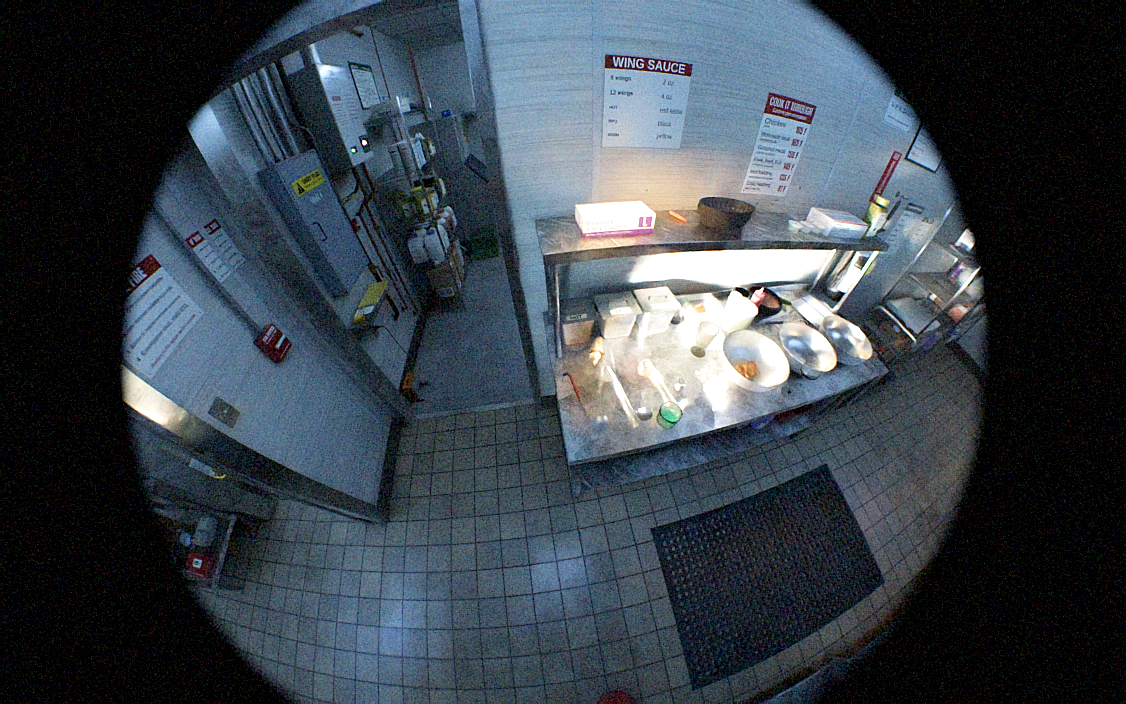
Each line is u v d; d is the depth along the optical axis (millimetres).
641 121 735
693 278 1291
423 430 1924
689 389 1012
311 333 1153
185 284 528
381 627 1083
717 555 1265
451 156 2755
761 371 1030
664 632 1057
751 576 1158
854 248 857
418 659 992
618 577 1267
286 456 892
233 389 699
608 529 1443
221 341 667
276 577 1174
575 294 1272
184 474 903
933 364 1899
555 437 1850
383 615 1127
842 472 1438
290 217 972
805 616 950
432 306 2697
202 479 1009
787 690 669
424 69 2825
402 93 2277
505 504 1570
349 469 1281
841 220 810
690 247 800
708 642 982
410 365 2263
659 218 907
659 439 892
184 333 526
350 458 1311
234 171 607
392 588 1231
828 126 715
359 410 1481
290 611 1055
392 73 2005
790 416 1416
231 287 713
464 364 2325
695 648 974
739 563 1216
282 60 759
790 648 872
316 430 1102
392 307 1996
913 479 1262
